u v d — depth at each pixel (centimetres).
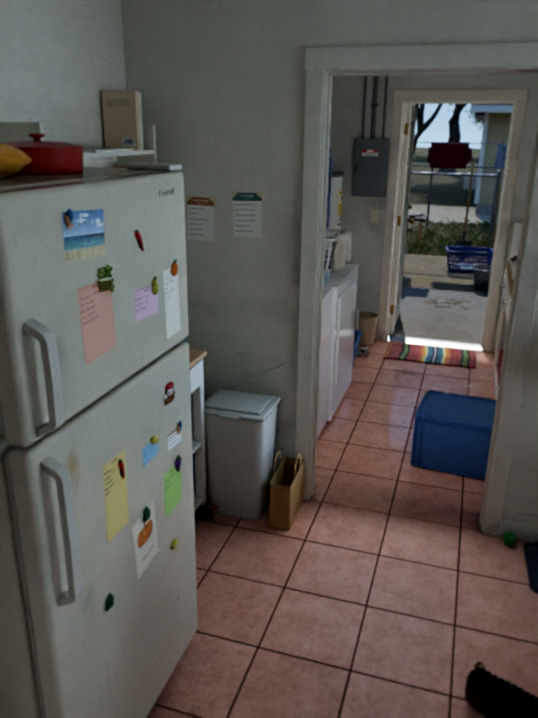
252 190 284.7
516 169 502.1
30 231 116.4
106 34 268.1
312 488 330.2
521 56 235.6
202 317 312.8
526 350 269.1
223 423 293.5
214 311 309.7
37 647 140.8
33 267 118.4
